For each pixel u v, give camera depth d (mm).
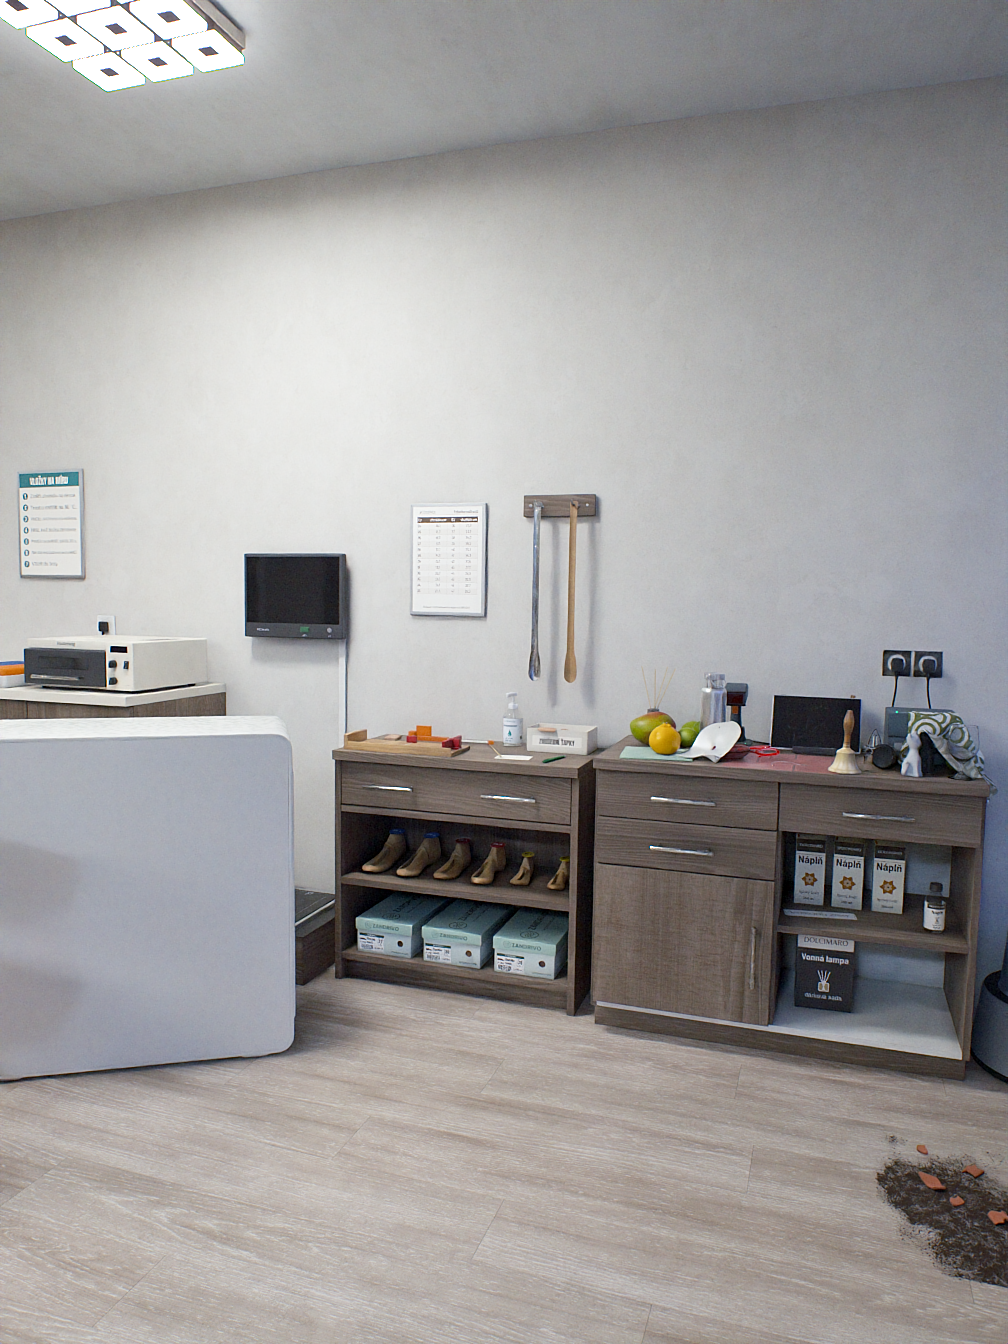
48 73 2675
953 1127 2251
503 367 3137
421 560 3270
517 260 3093
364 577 3361
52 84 2734
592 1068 2521
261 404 3440
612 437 3039
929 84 2667
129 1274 1723
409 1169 2062
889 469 2784
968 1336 1601
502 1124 2246
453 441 3214
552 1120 2266
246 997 2519
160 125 2977
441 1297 1682
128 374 3616
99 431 3680
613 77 2668
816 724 2770
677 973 2624
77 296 3665
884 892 2660
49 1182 1989
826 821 2465
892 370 2760
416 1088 2405
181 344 3530
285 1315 1632
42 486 3772
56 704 3185
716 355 2916
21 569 3840
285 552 3456
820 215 2789
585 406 3060
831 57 2545
